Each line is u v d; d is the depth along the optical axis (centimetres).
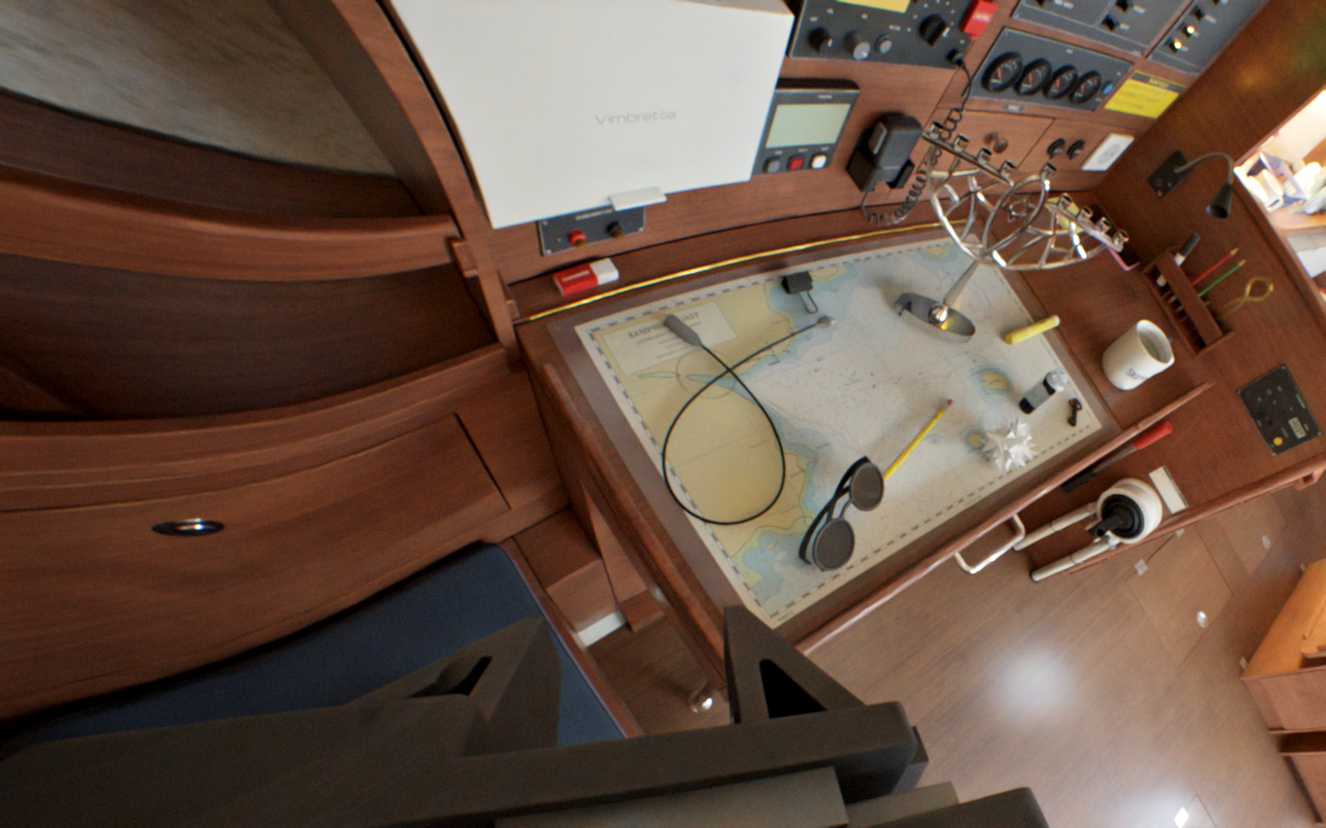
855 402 61.1
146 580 37.3
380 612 56.2
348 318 37.3
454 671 7.3
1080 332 86.1
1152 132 87.1
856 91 46.2
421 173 31.1
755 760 6.4
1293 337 92.2
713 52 32.0
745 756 6.4
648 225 48.8
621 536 50.1
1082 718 173.7
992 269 78.7
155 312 32.6
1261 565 252.0
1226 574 234.1
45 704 44.0
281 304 35.4
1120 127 81.8
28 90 33.5
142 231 23.5
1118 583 196.0
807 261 61.9
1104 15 53.1
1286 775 227.6
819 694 10.3
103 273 32.2
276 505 37.4
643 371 49.2
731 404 53.4
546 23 25.4
